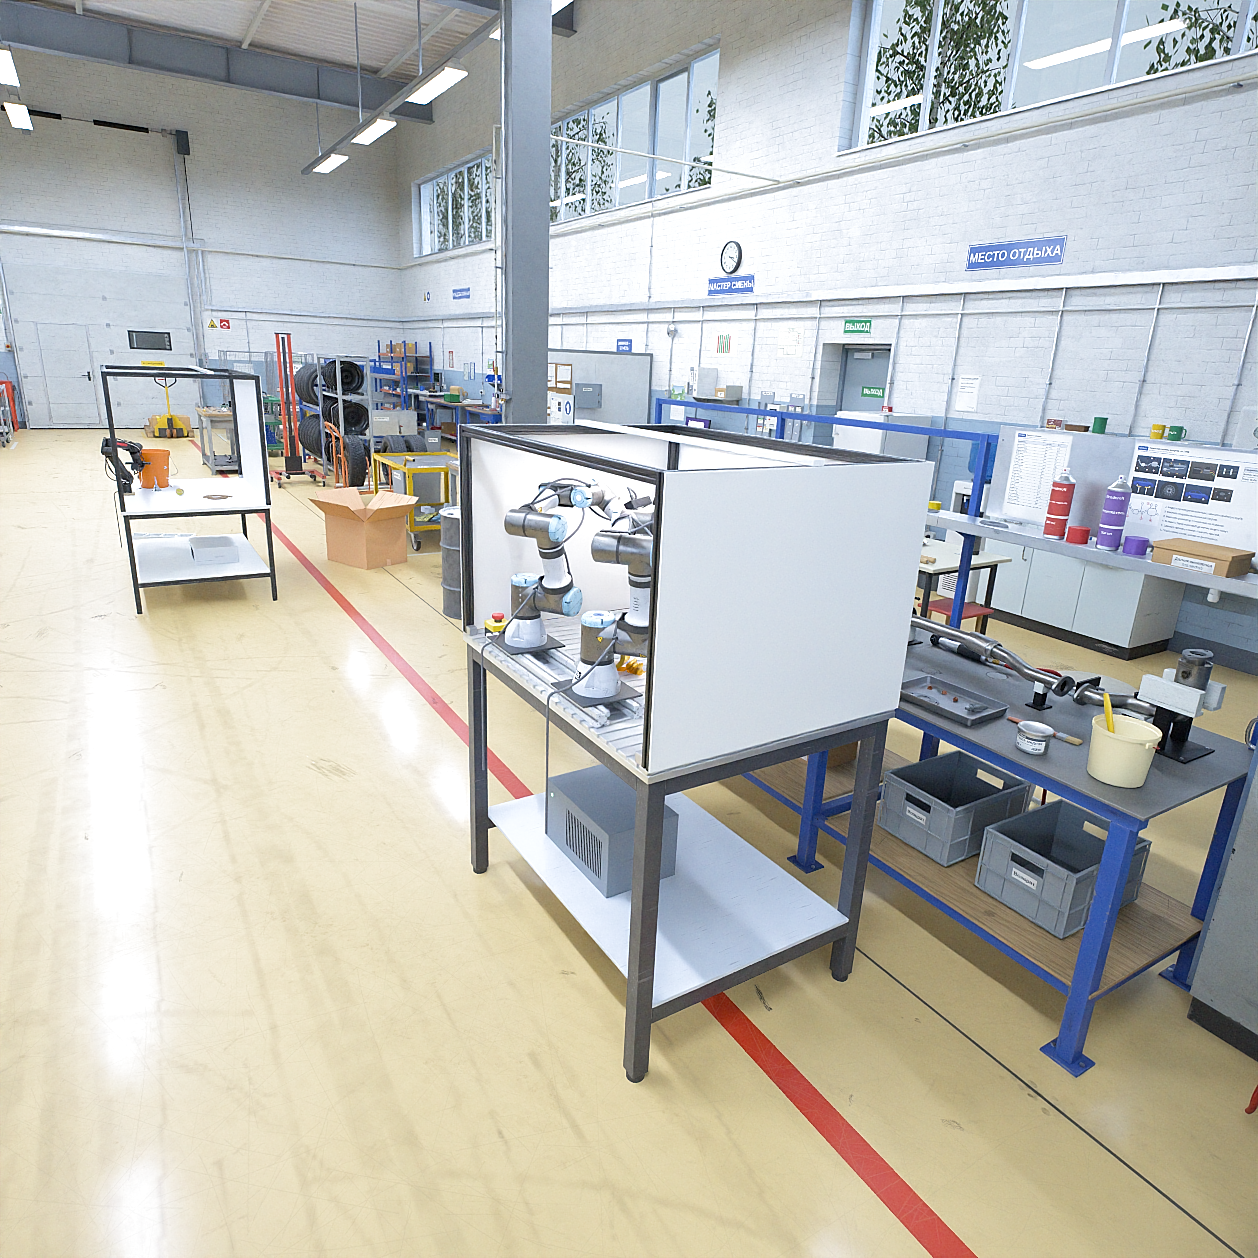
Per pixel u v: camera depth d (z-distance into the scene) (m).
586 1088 2.154
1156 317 5.699
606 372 10.640
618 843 2.495
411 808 3.435
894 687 2.269
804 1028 2.382
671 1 9.733
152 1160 1.915
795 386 8.773
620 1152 1.984
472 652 2.757
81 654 4.937
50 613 5.639
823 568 1.991
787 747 2.125
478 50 14.312
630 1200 1.872
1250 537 2.348
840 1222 1.844
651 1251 1.767
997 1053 2.324
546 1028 2.341
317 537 8.236
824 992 2.523
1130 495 2.530
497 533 2.750
